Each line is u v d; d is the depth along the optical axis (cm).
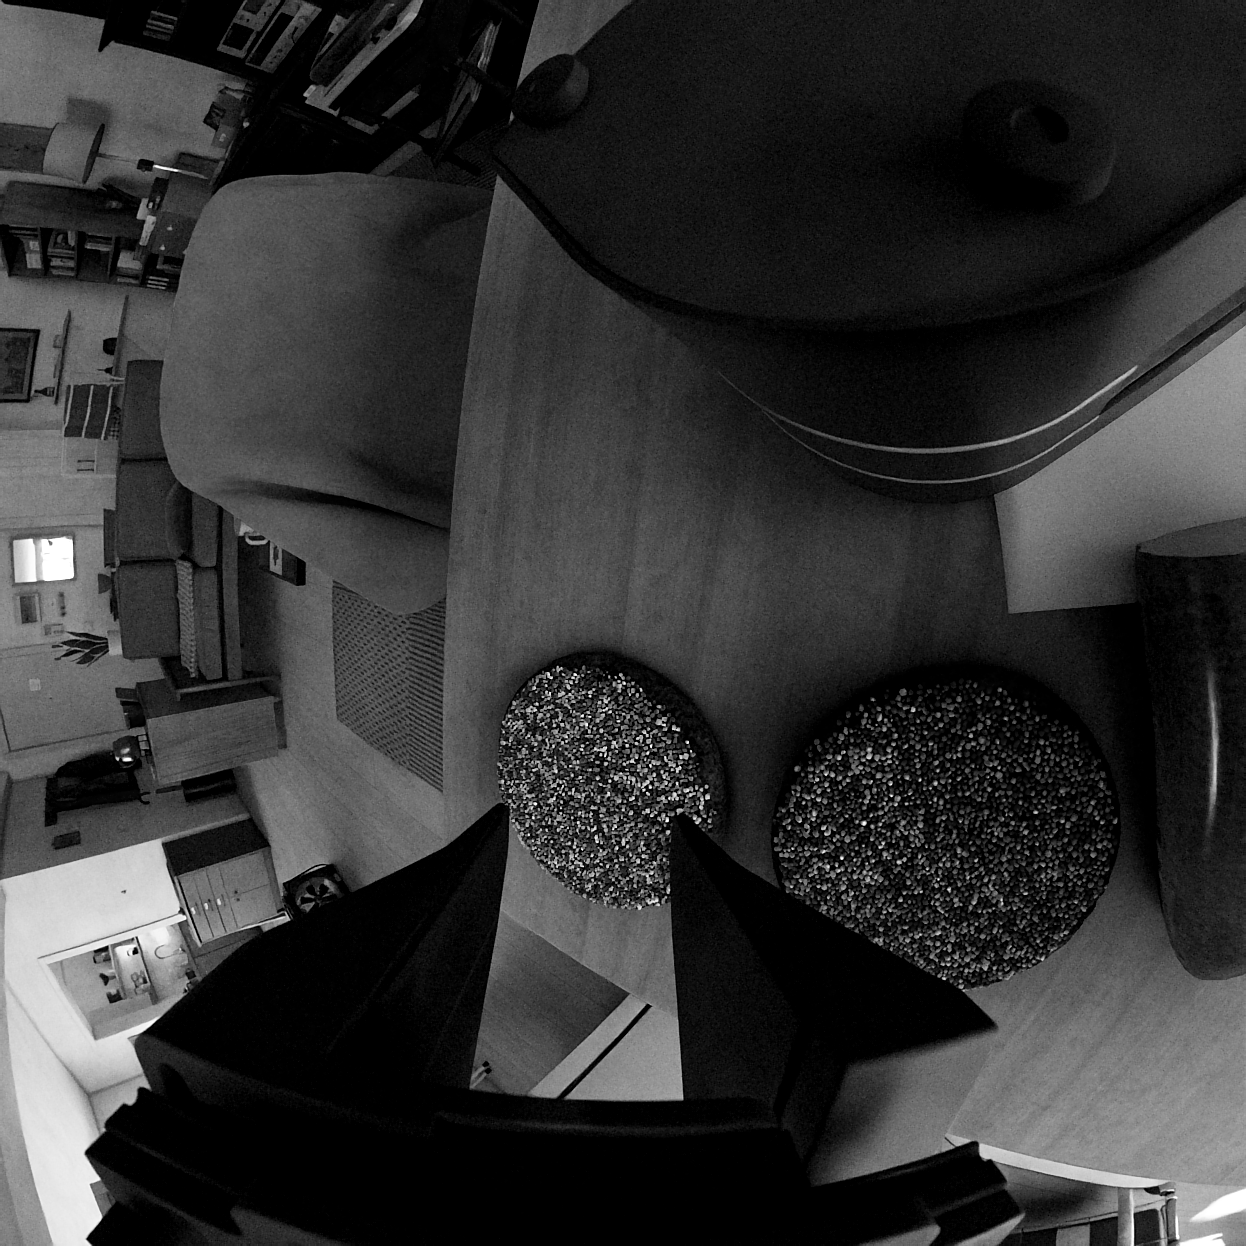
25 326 208.1
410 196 47.9
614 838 14.9
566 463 15.8
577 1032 132.5
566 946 18.7
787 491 11.8
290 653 225.4
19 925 183.4
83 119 89.6
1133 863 7.1
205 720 206.6
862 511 10.8
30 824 235.1
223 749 216.1
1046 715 7.8
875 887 10.2
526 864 19.4
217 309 41.6
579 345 15.0
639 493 14.4
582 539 15.8
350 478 52.7
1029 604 8.6
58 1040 190.5
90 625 322.1
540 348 15.9
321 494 58.6
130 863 260.8
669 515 13.9
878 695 10.4
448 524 61.1
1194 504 5.9
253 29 69.9
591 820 15.3
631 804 14.3
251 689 239.1
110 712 347.9
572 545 16.1
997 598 9.1
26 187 108.4
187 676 213.4
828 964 5.1
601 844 15.3
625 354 14.0
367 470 54.5
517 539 17.5
